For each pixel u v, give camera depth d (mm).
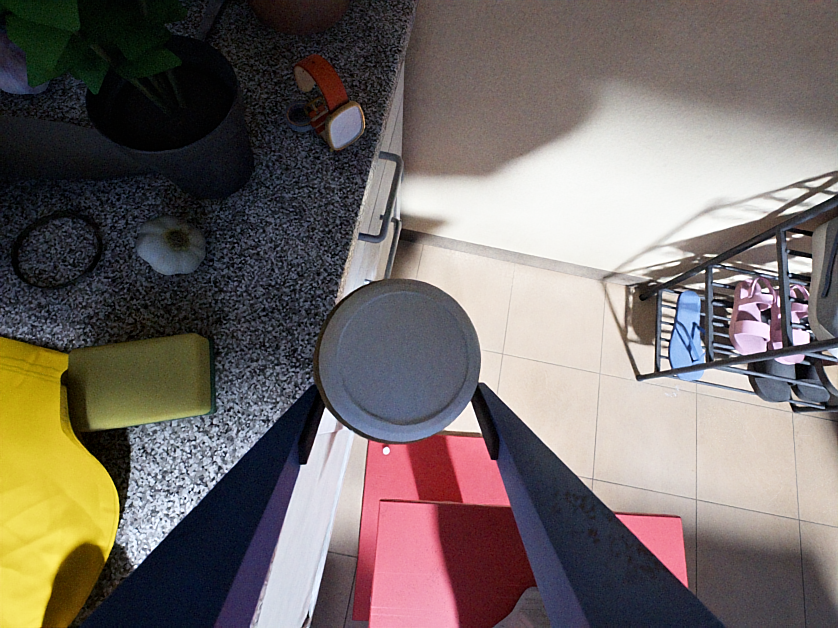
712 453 1195
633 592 62
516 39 592
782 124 643
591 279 1319
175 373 297
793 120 633
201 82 317
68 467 304
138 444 313
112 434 314
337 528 1074
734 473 1184
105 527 291
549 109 702
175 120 305
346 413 104
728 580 1106
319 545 860
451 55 638
